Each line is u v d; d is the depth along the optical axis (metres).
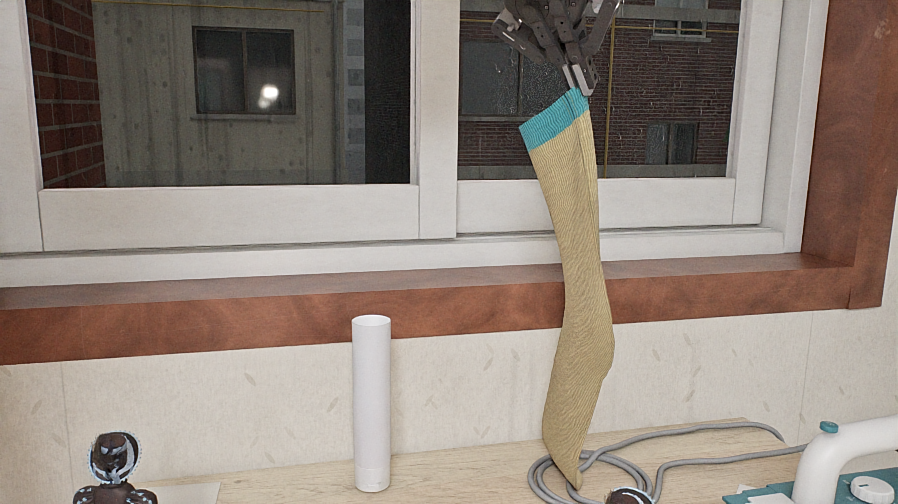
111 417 0.765
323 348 0.808
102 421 0.764
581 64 0.658
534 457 0.840
